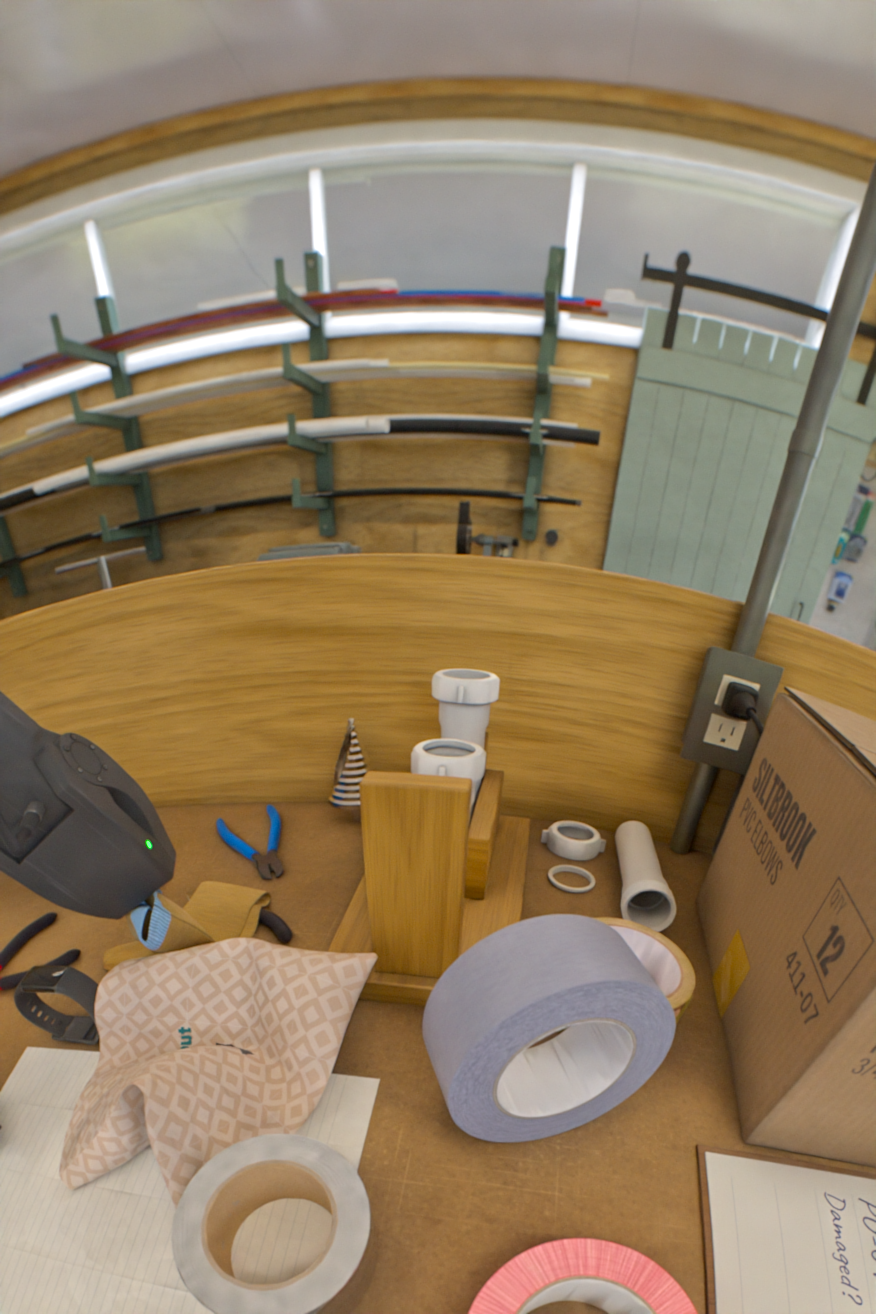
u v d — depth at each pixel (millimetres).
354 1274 251
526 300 680
